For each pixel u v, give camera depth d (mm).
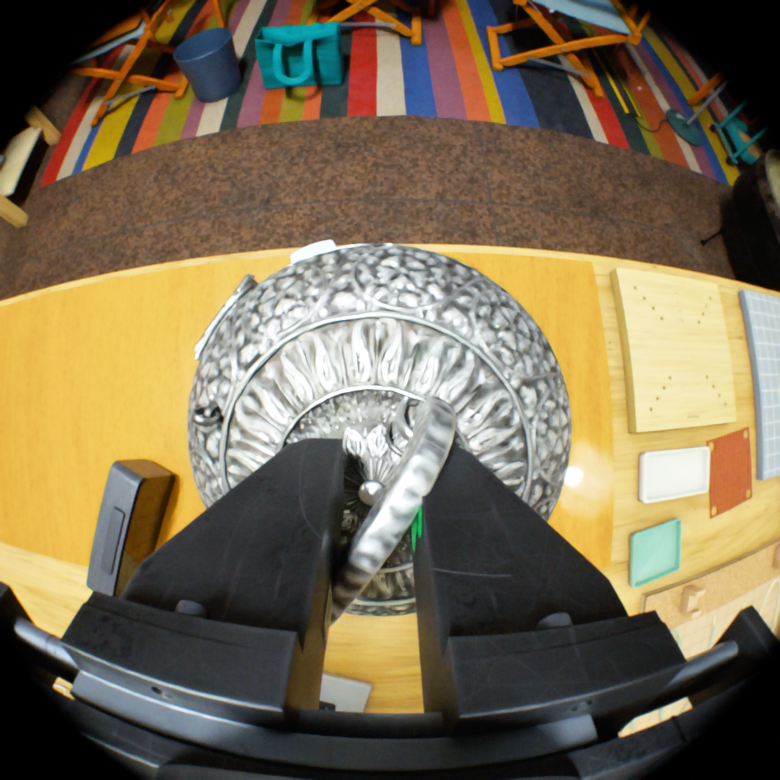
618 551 419
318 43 1067
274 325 138
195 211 1218
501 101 1328
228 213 1221
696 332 435
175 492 404
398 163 1265
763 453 425
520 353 144
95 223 1202
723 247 1312
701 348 433
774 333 449
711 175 1367
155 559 63
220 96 1259
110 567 311
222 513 79
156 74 1307
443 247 451
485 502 89
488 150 1290
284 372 135
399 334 133
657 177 1330
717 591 401
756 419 444
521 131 1311
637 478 430
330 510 87
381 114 1291
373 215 1236
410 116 1296
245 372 139
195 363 421
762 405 432
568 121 1335
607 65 1409
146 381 416
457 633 54
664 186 1326
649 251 1276
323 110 1286
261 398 135
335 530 98
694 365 429
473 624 56
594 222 1275
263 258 438
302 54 1128
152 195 1222
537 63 1381
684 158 1364
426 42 1364
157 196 1222
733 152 1417
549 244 1253
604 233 1272
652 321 432
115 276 432
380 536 90
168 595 55
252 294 153
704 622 395
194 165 1241
